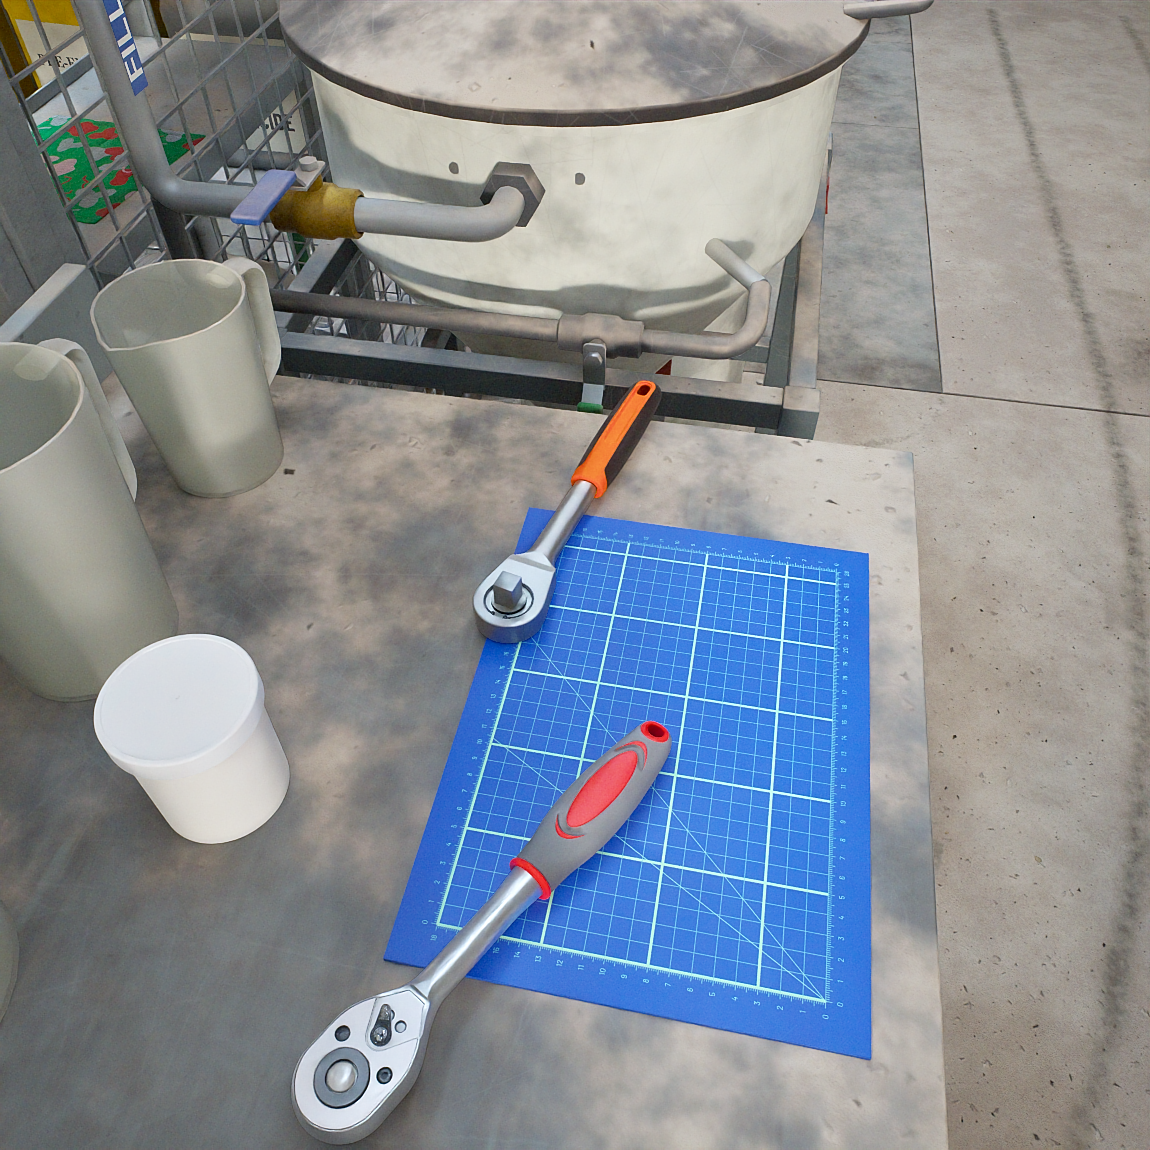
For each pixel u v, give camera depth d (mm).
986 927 1356
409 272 863
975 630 1705
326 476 664
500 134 726
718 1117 402
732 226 816
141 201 961
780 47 737
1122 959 1326
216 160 1053
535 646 562
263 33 1059
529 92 697
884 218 2652
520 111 693
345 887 469
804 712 530
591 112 691
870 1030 422
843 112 3096
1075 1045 1254
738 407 849
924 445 2031
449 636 571
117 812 497
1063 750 1543
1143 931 1351
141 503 648
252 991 437
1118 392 2142
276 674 554
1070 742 1553
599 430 665
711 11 738
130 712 438
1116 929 1353
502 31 721
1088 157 2878
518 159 737
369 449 682
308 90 1177
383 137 777
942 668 1651
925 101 3144
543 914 457
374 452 680
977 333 2294
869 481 656
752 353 1391
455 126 721
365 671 555
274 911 462
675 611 578
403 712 536
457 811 493
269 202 641
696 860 474
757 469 665
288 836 487
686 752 514
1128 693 1614
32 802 501
